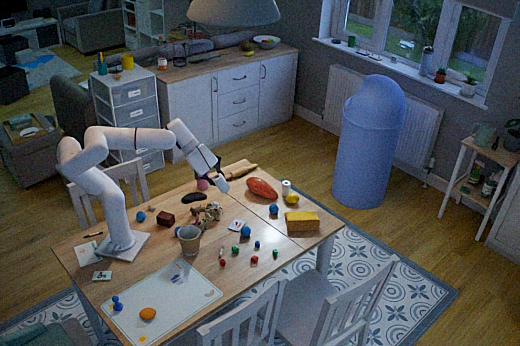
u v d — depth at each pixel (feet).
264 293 5.252
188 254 6.254
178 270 6.028
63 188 10.899
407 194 12.617
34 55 18.158
